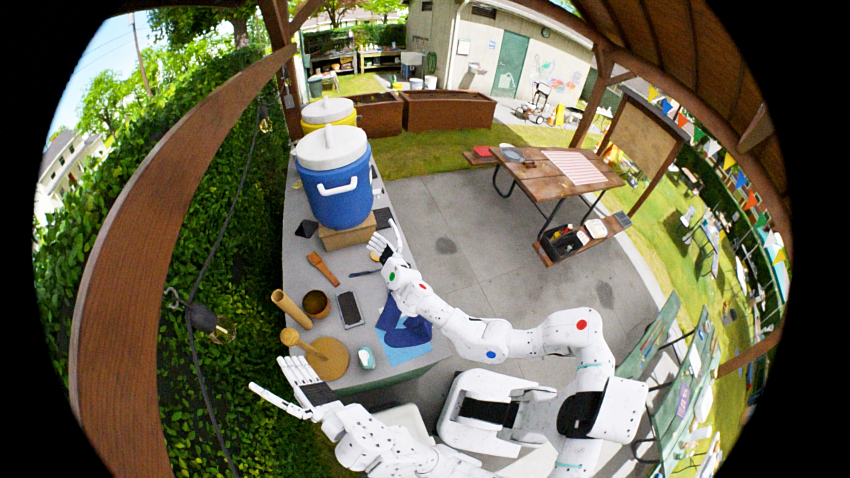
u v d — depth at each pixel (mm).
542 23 3348
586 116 2492
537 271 2086
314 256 1010
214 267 730
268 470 528
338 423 311
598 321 417
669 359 1352
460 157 3123
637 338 1595
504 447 905
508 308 1850
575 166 1978
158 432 52
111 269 66
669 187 4109
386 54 5655
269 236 1646
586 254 2252
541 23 3350
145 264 111
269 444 644
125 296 77
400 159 3012
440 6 3486
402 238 1107
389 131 3324
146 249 115
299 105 1485
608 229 1902
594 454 227
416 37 5100
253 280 1239
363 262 1016
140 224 108
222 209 946
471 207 2544
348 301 891
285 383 1141
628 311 1800
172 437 216
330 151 683
